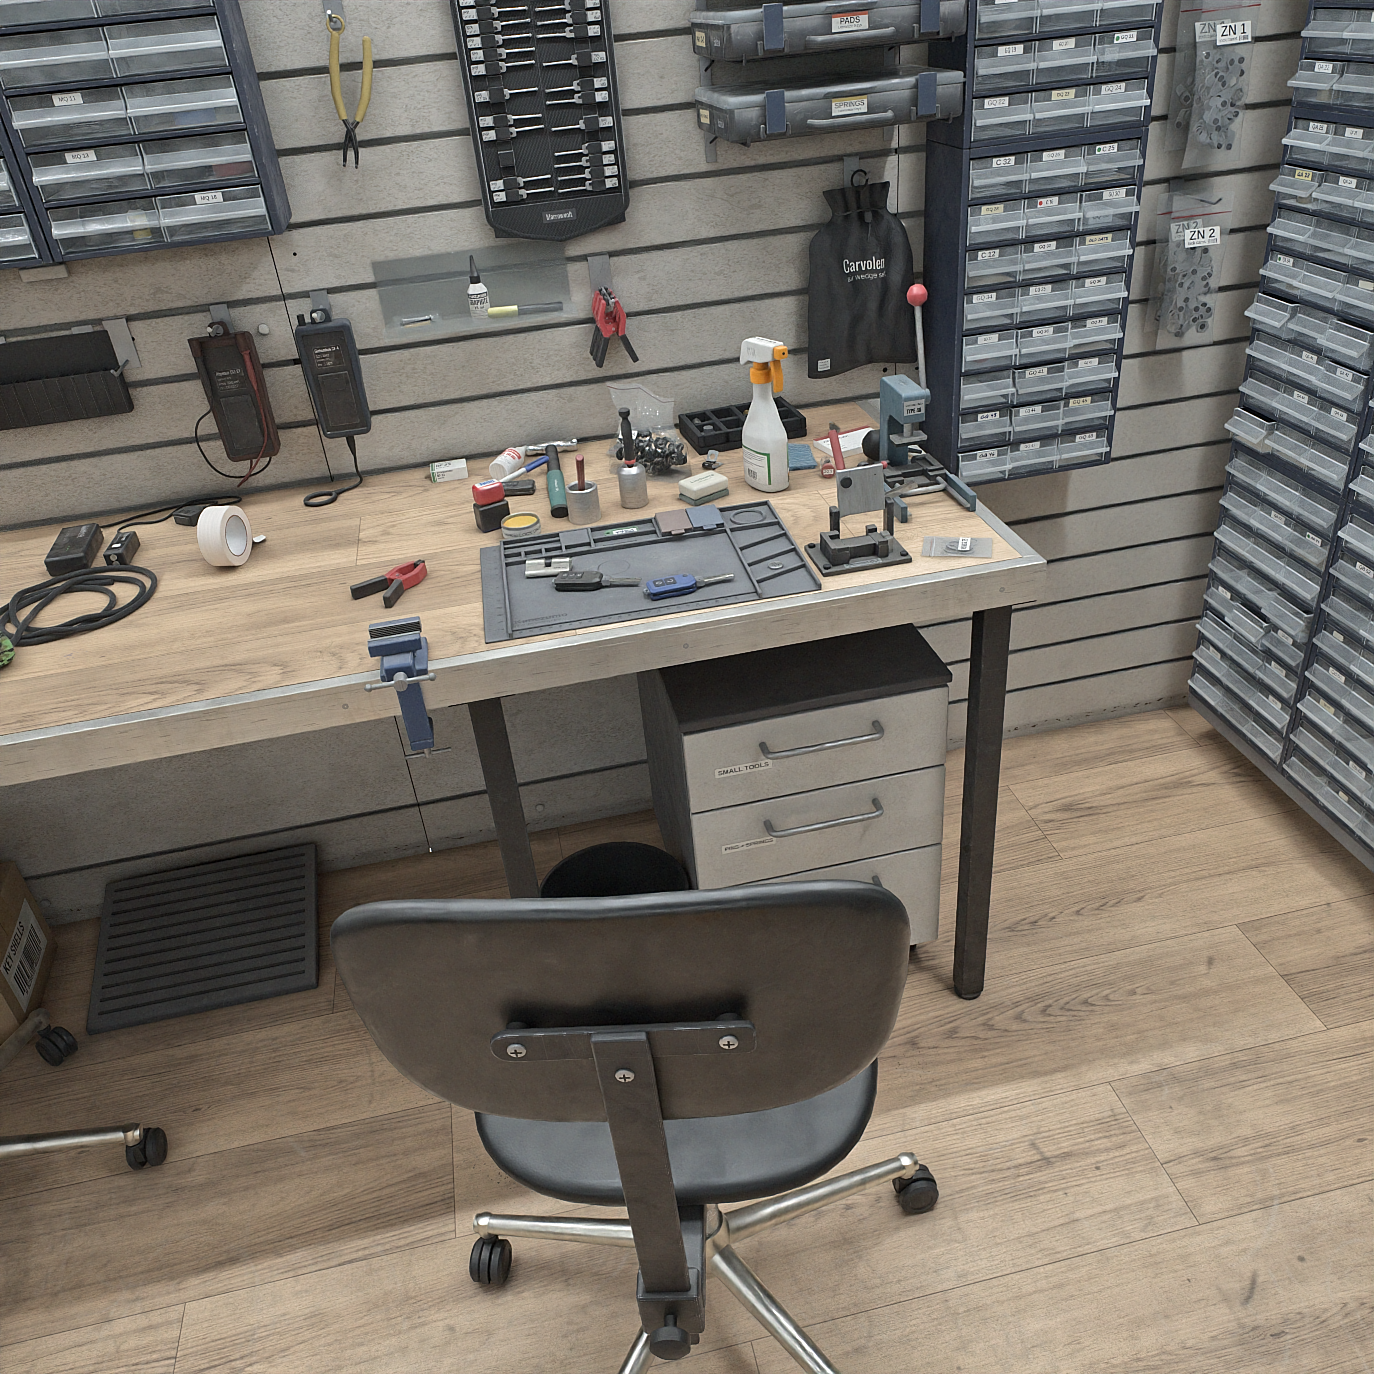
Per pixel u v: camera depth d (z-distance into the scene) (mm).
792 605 1433
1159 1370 1407
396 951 817
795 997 834
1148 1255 1530
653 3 1679
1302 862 2133
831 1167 1108
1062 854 2207
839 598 1440
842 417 1995
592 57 1677
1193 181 1979
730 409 1983
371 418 1901
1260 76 1911
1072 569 2342
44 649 1505
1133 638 2466
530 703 2243
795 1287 1534
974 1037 1857
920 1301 1504
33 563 1752
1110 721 2561
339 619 1506
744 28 1500
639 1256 996
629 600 1475
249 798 2224
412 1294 1571
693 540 1613
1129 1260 1526
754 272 1907
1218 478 2301
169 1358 1525
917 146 1867
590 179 1763
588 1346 1491
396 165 1719
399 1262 1612
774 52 1522
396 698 1385
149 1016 2029
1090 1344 1440
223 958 2100
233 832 2256
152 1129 1778
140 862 2248
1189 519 2337
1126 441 2215
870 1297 1514
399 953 818
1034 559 1482
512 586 1538
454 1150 1760
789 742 1651
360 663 1402
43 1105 1902
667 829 2091
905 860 1817
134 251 1573
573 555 1601
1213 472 2291
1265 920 2018
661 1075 878
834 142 1828
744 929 785
